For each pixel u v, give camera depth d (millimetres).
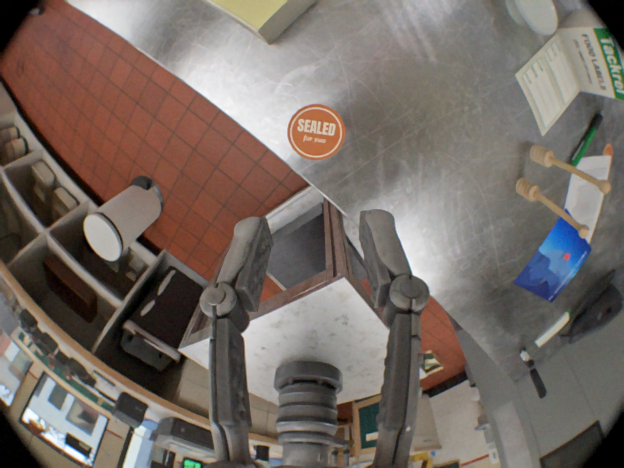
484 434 1464
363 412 2213
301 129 192
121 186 1156
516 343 391
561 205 212
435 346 1904
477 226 235
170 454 2401
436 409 2179
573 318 376
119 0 106
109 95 864
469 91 163
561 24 88
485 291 290
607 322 278
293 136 195
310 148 200
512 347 399
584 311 367
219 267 949
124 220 902
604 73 71
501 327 346
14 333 1438
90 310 861
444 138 189
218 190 1176
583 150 159
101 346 785
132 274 1258
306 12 139
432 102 174
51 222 1168
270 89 175
